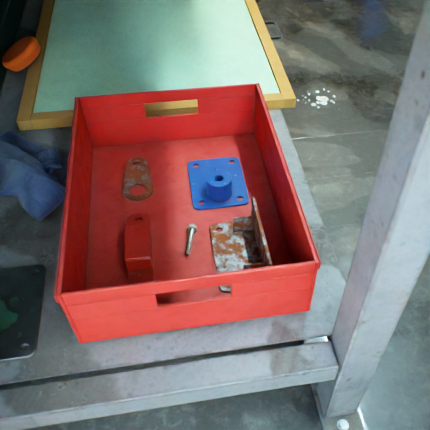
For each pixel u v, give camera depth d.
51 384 0.613
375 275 0.480
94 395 0.604
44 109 0.962
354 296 0.545
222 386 0.619
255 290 0.616
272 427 0.756
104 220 0.777
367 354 0.610
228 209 0.798
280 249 0.744
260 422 0.761
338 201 1.087
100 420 0.758
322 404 0.760
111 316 0.604
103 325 0.616
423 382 0.809
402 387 0.803
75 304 0.574
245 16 1.243
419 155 0.366
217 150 0.897
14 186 0.787
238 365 0.635
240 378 0.623
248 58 1.106
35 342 0.642
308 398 0.787
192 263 0.723
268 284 0.611
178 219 0.781
